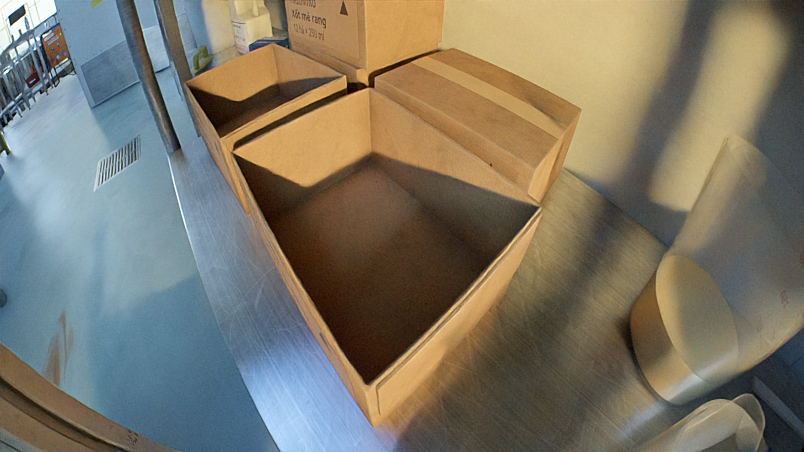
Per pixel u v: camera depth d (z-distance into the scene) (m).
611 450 0.217
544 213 0.456
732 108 0.245
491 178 0.323
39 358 0.400
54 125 1.404
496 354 0.312
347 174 0.513
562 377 0.284
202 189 0.502
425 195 0.443
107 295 0.568
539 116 0.403
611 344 0.300
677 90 0.320
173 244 0.693
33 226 0.711
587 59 0.435
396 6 0.476
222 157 0.416
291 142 0.406
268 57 0.657
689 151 0.334
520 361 0.303
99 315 0.526
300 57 0.572
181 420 0.414
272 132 0.377
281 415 0.268
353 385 0.212
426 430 0.262
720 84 0.251
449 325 0.215
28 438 0.050
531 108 0.419
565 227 0.435
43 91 2.366
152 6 1.438
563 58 0.472
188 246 0.691
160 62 1.666
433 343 0.210
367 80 0.532
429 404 0.279
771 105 0.180
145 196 0.823
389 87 0.464
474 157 0.334
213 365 0.496
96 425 0.106
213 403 0.447
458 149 0.349
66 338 0.462
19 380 0.059
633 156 0.431
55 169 0.983
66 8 1.008
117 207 0.788
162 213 0.770
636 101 0.390
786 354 0.183
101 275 0.606
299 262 0.394
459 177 0.367
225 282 0.375
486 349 0.317
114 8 1.260
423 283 0.373
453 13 0.619
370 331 0.331
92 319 0.515
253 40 1.004
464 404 0.277
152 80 0.491
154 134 1.094
